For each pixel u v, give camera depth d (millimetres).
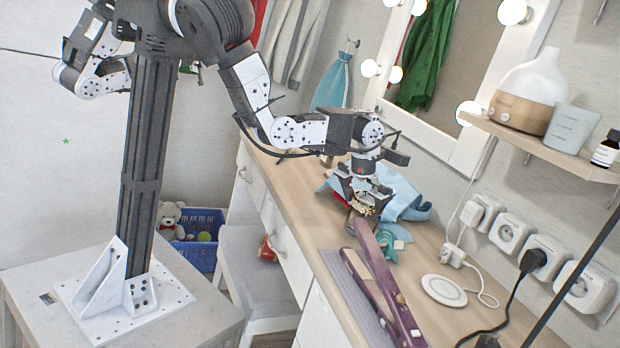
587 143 772
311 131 720
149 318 900
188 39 644
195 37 624
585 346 738
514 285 883
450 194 1086
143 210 848
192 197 2136
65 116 1274
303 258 856
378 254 733
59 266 986
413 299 764
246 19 620
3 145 1248
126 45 1247
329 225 951
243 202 1584
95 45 777
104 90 846
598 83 765
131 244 863
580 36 806
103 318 867
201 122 1976
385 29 1464
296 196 1051
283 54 1825
